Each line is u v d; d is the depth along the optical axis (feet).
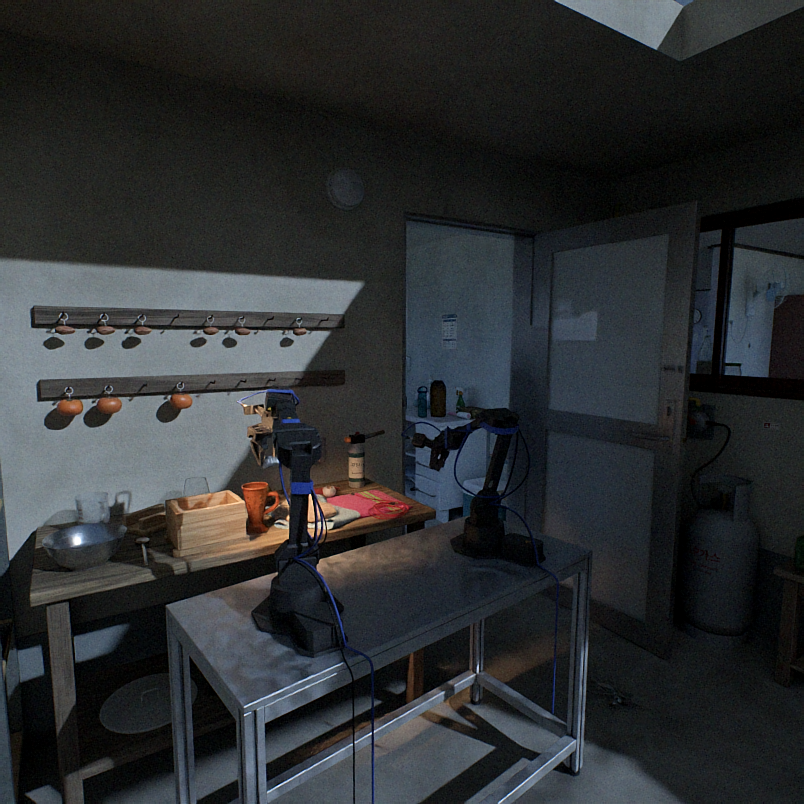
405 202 7.997
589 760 6.006
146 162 6.130
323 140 7.221
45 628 6.079
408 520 6.284
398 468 8.431
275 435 4.013
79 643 6.268
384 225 7.849
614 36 5.416
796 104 6.980
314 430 4.102
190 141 6.352
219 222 6.621
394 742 6.266
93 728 5.368
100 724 5.424
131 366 6.267
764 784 5.688
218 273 6.678
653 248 7.659
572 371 9.008
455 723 6.577
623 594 8.444
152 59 5.885
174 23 5.209
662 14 5.658
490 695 7.093
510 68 6.064
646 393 7.893
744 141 8.295
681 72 6.146
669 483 7.621
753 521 8.618
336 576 4.921
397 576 4.924
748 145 8.334
